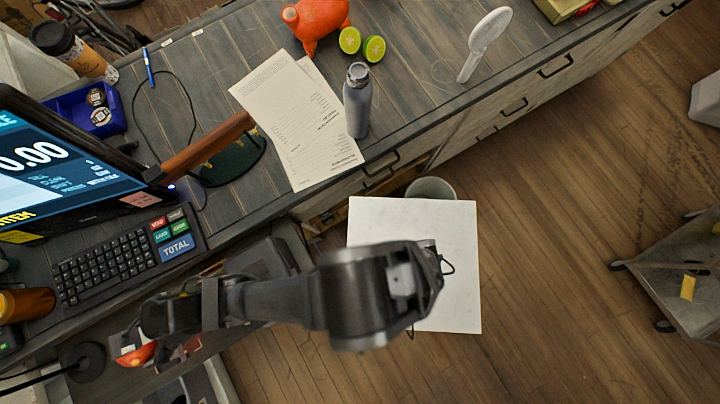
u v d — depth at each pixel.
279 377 1.402
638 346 1.382
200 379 1.262
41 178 0.486
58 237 0.677
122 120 0.719
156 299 0.369
